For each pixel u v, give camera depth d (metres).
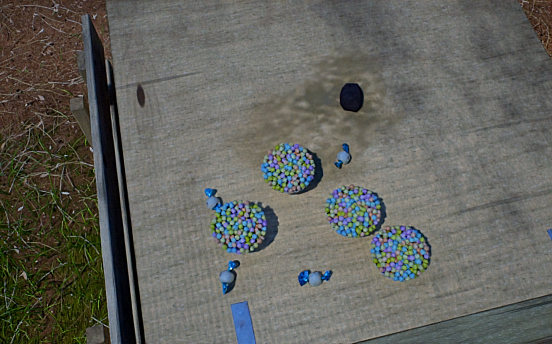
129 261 1.332
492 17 1.389
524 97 1.280
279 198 1.170
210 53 1.345
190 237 1.133
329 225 1.142
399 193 1.173
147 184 1.188
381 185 1.182
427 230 1.135
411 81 1.303
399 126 1.248
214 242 1.127
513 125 1.247
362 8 1.406
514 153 1.214
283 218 1.150
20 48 2.514
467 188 1.177
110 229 1.189
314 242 1.126
